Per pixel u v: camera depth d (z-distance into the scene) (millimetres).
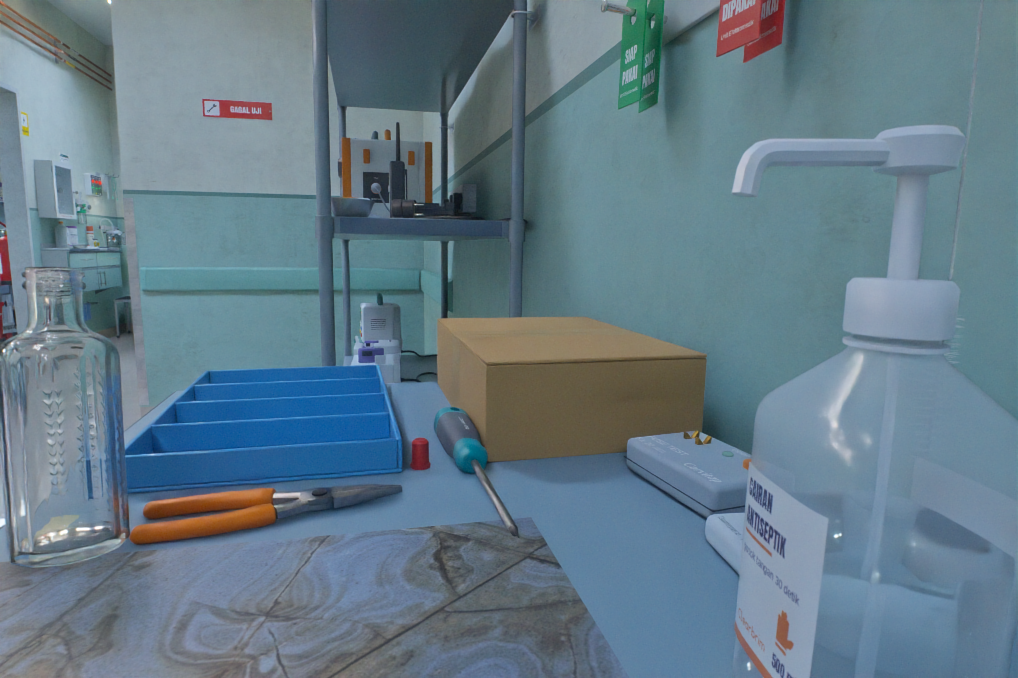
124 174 3063
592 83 881
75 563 324
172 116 3074
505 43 1408
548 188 1104
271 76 3155
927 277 359
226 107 3125
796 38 463
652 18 642
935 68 349
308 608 290
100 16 5397
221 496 399
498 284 1540
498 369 492
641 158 731
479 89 1734
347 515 399
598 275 876
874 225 397
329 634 271
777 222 492
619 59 786
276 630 272
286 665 249
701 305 608
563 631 276
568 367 507
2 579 306
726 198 561
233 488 439
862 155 190
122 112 3017
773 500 213
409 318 3529
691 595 313
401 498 428
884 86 385
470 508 414
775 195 493
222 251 3232
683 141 634
